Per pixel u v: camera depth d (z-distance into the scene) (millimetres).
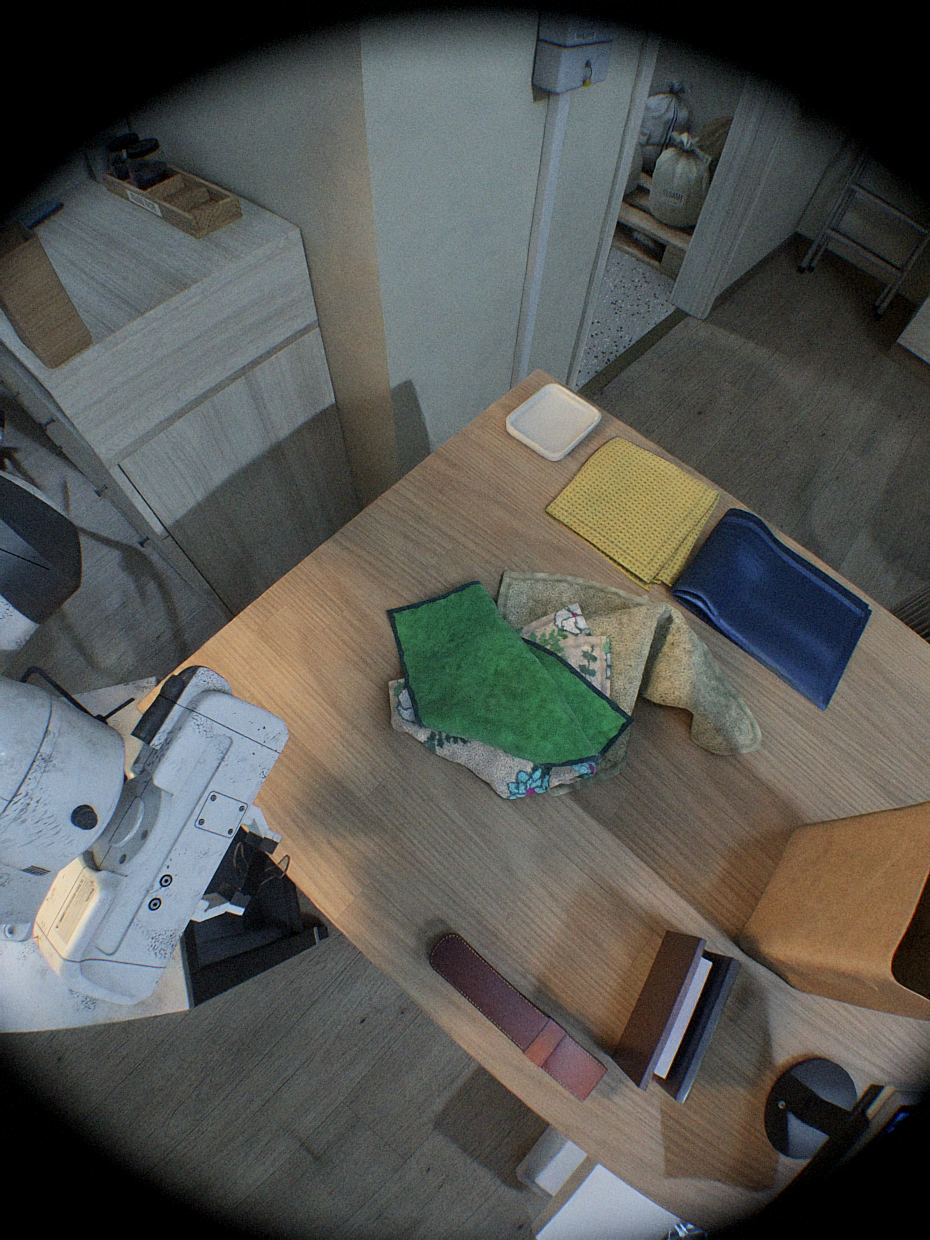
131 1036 1121
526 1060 412
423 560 583
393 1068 1140
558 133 805
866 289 2390
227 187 849
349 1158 1058
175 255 770
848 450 1932
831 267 2433
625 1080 408
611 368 2008
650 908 462
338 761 497
